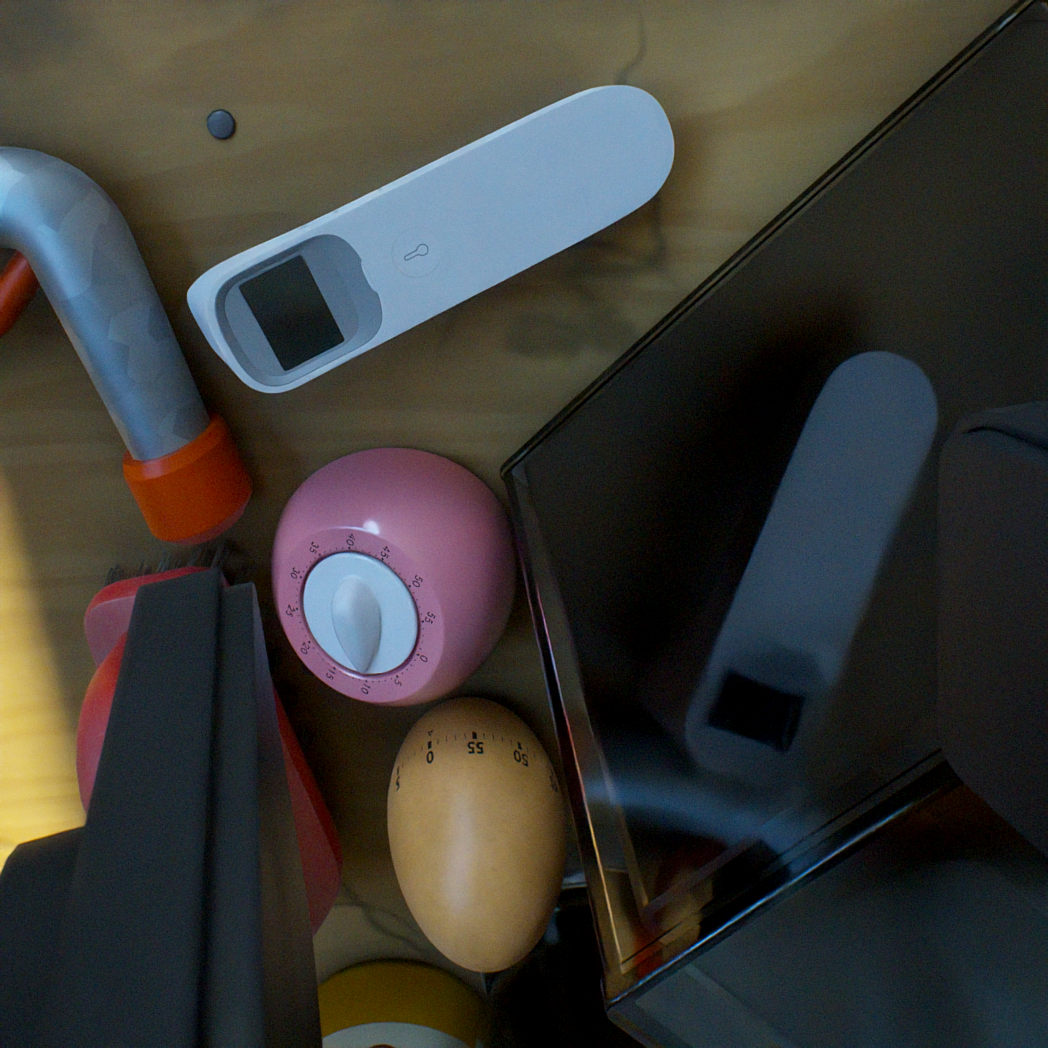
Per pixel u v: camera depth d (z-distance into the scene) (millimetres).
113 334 233
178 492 244
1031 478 56
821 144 240
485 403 270
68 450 280
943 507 64
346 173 247
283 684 309
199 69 238
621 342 261
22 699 314
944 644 66
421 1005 333
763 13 229
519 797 259
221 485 249
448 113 240
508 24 232
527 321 260
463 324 261
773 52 232
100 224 229
